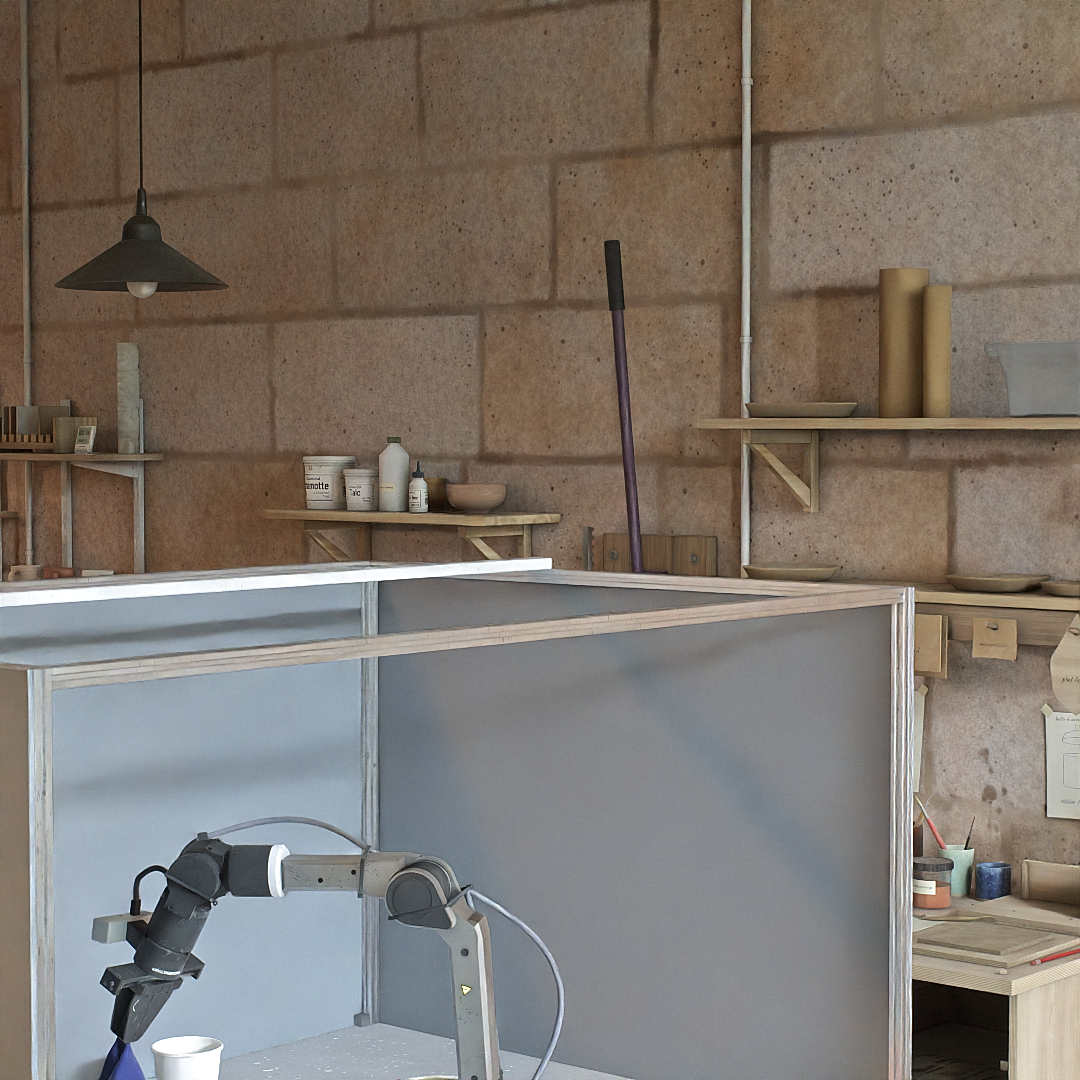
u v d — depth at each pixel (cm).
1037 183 486.8
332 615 380.4
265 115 635.3
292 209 629.7
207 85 649.7
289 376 632.6
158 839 355.0
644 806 351.5
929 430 505.4
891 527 512.5
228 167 645.2
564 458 571.7
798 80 524.3
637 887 352.9
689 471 547.6
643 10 551.4
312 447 627.9
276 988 373.7
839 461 520.6
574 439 569.3
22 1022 214.9
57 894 341.4
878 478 514.3
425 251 598.9
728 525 540.7
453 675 375.1
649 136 551.8
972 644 500.3
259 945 370.8
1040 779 491.0
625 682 353.0
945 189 500.7
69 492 693.3
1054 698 488.5
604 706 355.7
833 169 518.8
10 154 708.0
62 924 342.2
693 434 546.3
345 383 618.9
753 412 510.2
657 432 552.9
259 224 638.2
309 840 378.1
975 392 497.7
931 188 502.9
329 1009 382.5
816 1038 333.3
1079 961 433.9
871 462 515.4
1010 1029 422.2
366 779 386.1
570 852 360.9
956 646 502.8
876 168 511.7
